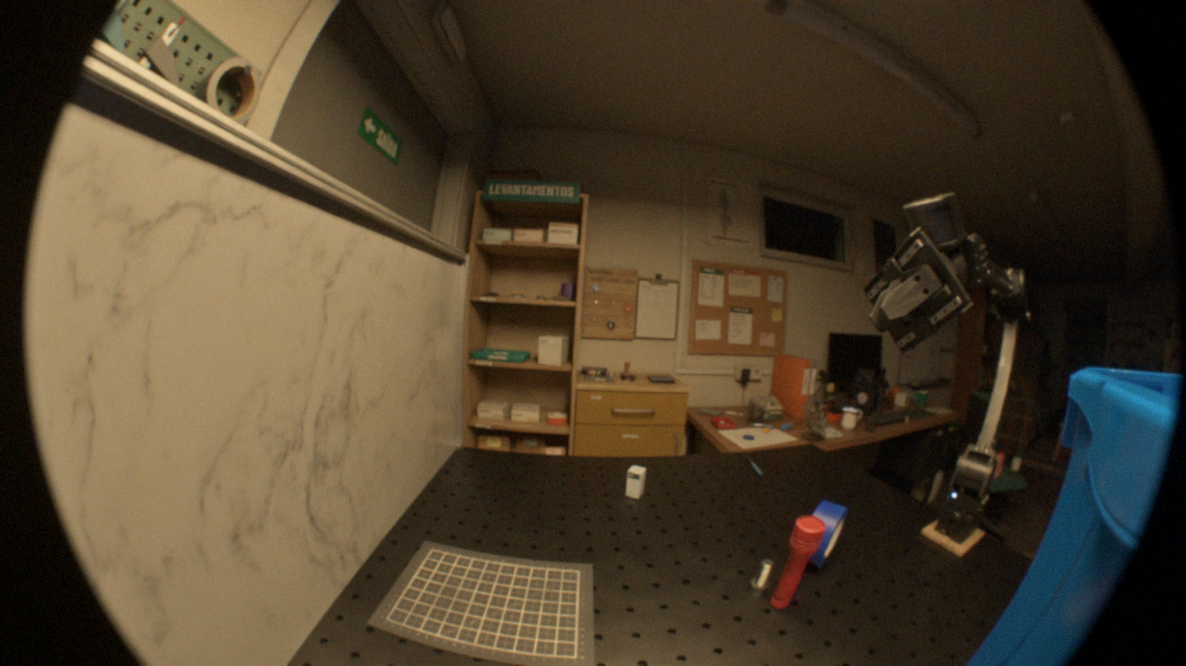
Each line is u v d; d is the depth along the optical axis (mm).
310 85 431
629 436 1428
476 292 1463
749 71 1060
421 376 657
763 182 1863
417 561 391
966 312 1922
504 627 299
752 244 1808
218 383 158
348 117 611
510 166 1693
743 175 1801
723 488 747
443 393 790
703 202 1782
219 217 149
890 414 1369
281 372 252
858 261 1918
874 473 1839
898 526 438
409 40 652
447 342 816
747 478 790
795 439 1205
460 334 881
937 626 154
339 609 232
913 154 1232
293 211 253
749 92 1206
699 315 1777
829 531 383
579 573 435
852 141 1356
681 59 1067
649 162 1754
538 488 719
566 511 630
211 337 153
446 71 892
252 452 191
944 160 1134
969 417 1118
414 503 560
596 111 1534
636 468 725
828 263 1942
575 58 1110
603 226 1740
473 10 783
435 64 802
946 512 351
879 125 1126
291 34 245
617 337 1732
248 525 155
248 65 171
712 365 1802
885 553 373
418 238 588
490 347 1693
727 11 756
